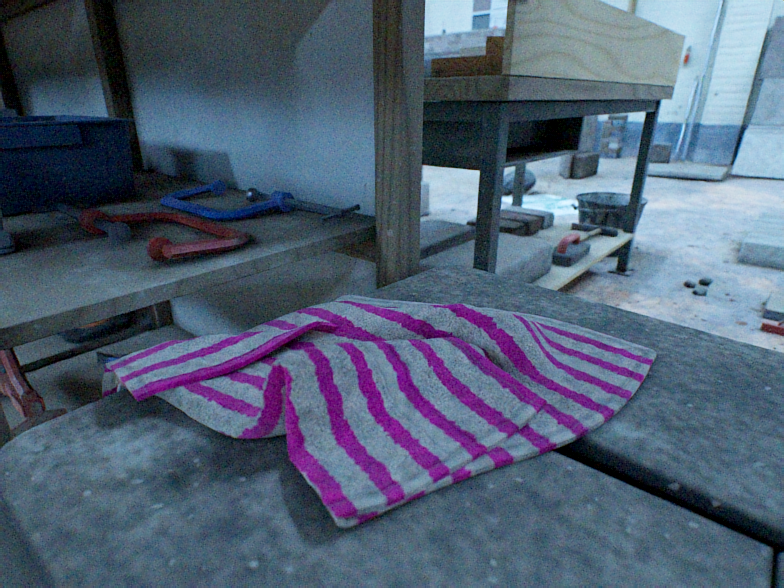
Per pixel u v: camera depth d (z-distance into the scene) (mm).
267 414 272
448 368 329
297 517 236
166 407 320
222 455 277
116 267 483
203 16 827
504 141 981
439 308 392
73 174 743
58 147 718
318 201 766
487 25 6896
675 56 1680
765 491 250
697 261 2184
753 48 4950
